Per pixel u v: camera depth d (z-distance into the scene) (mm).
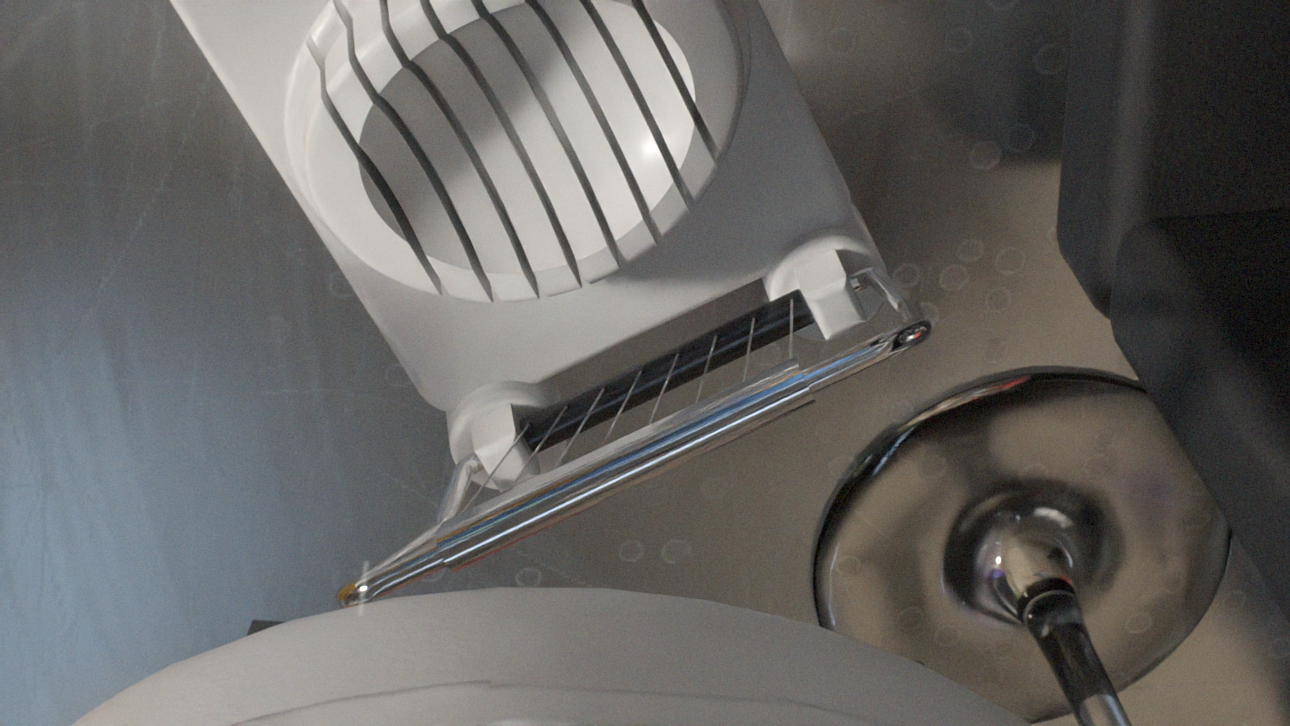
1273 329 313
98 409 385
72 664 410
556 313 371
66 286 373
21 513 393
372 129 337
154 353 381
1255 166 341
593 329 374
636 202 348
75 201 365
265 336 382
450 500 358
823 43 369
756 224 368
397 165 344
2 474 389
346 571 407
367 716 80
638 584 417
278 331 382
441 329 370
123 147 362
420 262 348
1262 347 309
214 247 373
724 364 368
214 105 360
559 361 376
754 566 418
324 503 400
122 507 395
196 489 395
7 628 404
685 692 115
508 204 351
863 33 369
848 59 370
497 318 370
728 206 366
